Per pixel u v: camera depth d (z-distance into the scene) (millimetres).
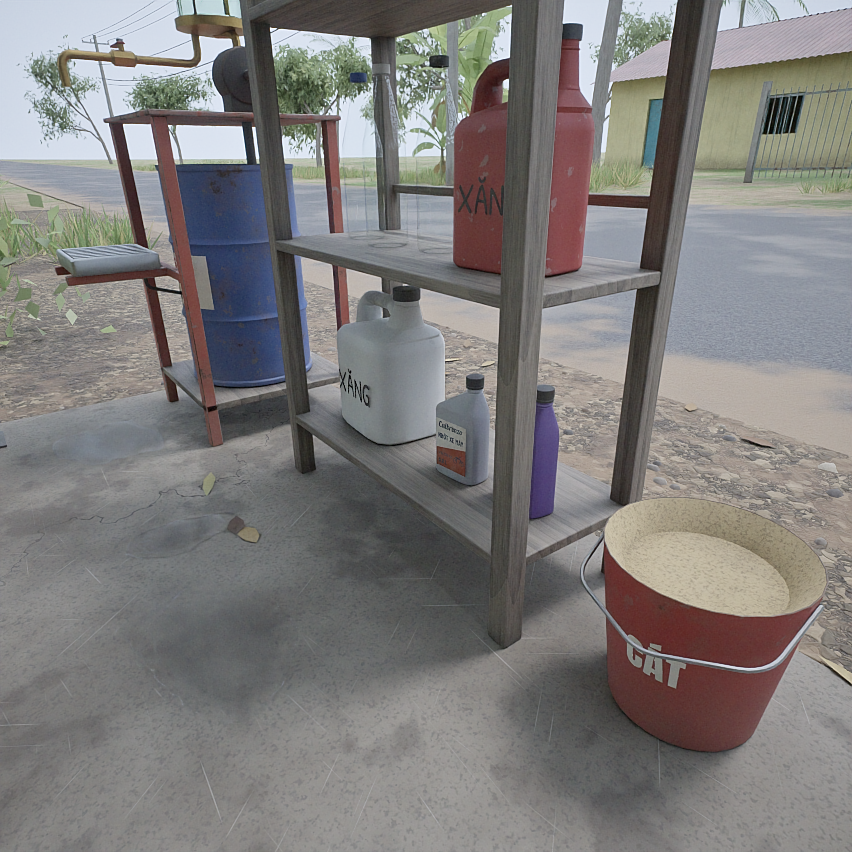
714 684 747
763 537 857
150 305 1870
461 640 1003
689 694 767
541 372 2227
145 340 2694
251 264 1639
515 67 672
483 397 1089
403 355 1229
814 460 1569
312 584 1139
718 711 771
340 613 1066
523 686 916
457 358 2382
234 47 1519
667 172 856
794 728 849
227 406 1672
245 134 1625
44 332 2716
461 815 743
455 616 1055
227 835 727
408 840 717
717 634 706
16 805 770
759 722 858
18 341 2698
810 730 847
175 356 2473
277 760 813
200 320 1556
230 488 1475
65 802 771
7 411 1957
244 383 1756
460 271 932
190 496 1444
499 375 821
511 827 729
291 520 1341
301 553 1229
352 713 877
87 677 950
